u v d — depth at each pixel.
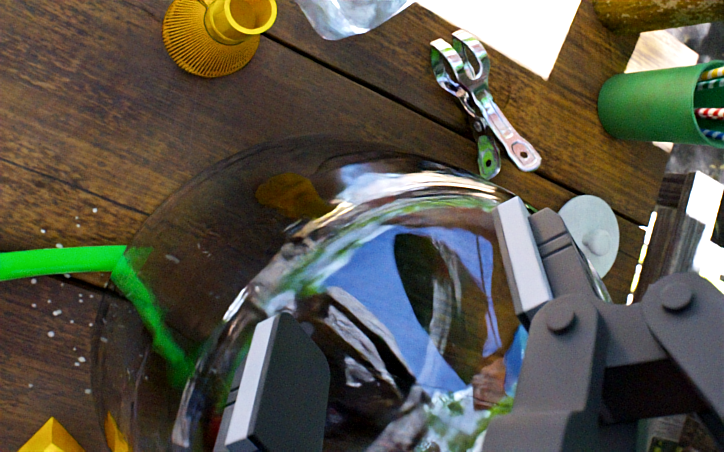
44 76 0.394
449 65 0.501
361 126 0.495
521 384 0.102
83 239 0.399
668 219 0.797
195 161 0.435
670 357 0.096
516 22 0.573
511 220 0.141
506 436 0.089
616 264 0.615
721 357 0.089
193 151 0.435
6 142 0.381
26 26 0.390
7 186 0.380
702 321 0.095
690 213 0.781
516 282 0.124
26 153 0.386
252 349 0.147
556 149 0.587
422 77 0.523
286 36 0.470
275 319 0.153
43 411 0.380
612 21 0.610
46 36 0.395
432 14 0.531
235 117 0.450
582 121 0.604
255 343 0.149
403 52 0.516
